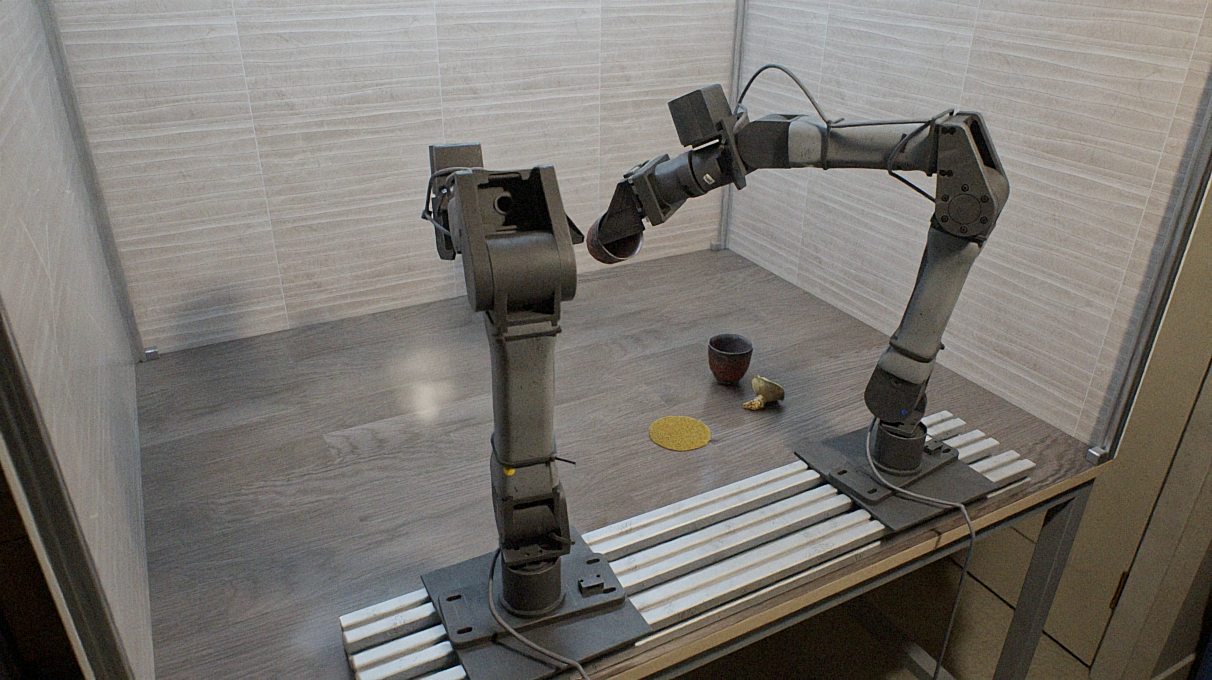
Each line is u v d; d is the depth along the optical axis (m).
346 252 1.547
